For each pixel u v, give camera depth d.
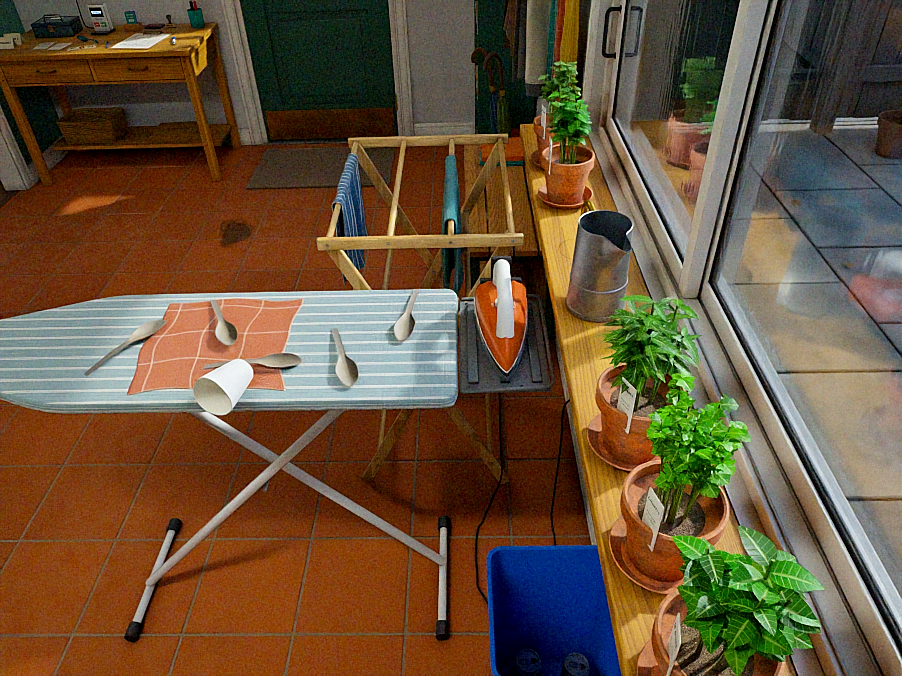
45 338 1.469
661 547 0.820
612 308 1.323
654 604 0.875
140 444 2.427
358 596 1.937
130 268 3.357
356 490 2.234
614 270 1.267
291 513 2.170
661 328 0.877
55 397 1.320
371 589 1.952
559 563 1.536
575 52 2.078
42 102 4.270
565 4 2.068
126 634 1.835
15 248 3.548
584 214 1.294
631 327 0.943
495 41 3.276
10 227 3.730
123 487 2.275
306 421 2.489
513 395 2.561
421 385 1.313
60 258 3.454
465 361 1.386
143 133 4.314
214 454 2.378
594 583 1.578
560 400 2.532
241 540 2.097
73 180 4.177
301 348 1.414
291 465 1.728
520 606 1.636
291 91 4.324
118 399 1.310
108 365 1.391
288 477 2.286
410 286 3.153
